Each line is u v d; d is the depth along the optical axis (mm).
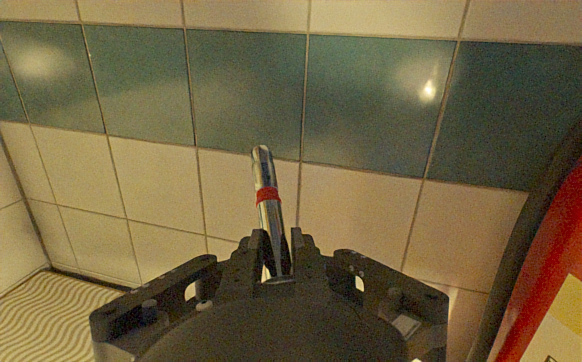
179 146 424
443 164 340
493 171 329
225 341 53
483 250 369
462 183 344
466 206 353
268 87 356
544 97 290
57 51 412
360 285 440
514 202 337
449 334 434
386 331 93
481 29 281
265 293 117
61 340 471
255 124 380
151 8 354
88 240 562
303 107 356
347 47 317
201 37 352
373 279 127
